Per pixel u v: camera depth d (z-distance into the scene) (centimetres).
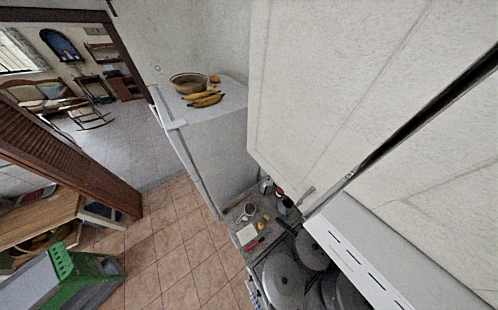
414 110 19.3
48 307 88.6
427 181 21.1
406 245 26.7
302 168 45.2
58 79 355.7
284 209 103.6
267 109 47.9
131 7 98.1
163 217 188.1
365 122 24.9
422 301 21.3
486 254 19.4
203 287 139.9
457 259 21.8
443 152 18.7
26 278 92.7
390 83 20.3
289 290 69.2
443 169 19.3
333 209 31.5
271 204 116.1
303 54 29.5
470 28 14.0
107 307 129.0
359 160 28.4
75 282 96.7
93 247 162.3
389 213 27.7
